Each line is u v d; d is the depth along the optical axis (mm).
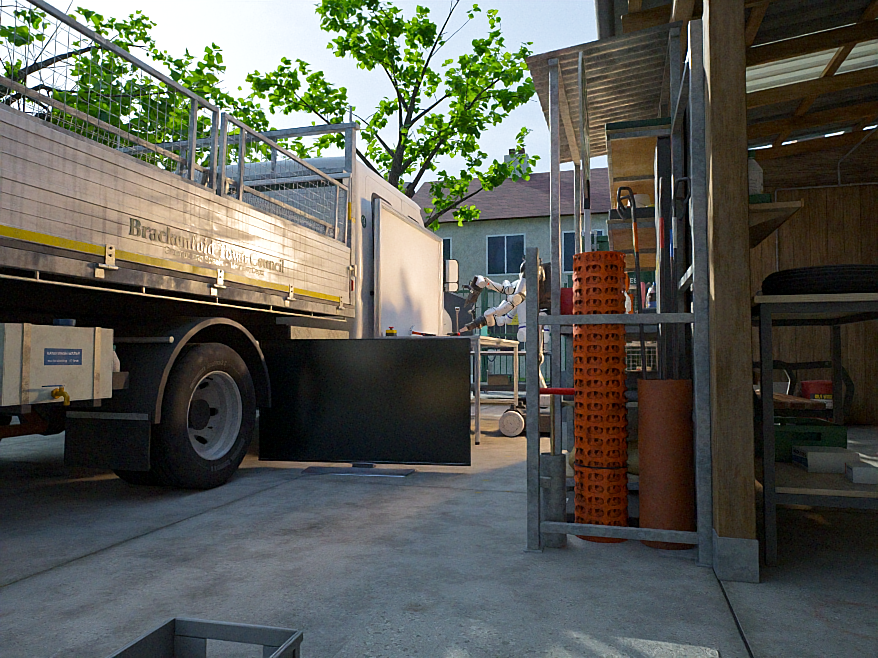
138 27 15180
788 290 1998
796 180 6198
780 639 1417
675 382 2078
